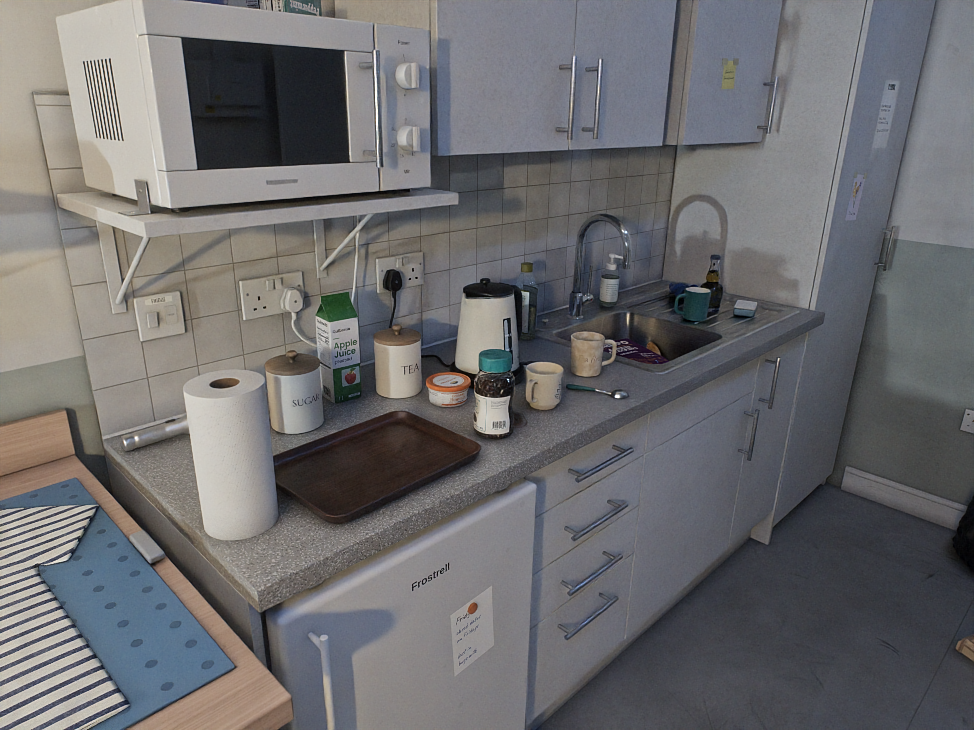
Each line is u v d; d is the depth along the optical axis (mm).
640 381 1644
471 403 1505
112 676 779
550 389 1450
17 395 1204
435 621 1197
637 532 1772
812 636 2126
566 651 1665
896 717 1844
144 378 1344
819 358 2447
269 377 1322
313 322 1585
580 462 1485
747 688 1929
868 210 2406
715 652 2056
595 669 1957
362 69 1063
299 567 960
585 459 1497
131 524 1070
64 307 1221
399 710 1190
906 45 2246
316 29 994
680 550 2004
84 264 1218
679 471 1857
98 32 948
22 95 1099
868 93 2118
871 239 2515
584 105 1572
